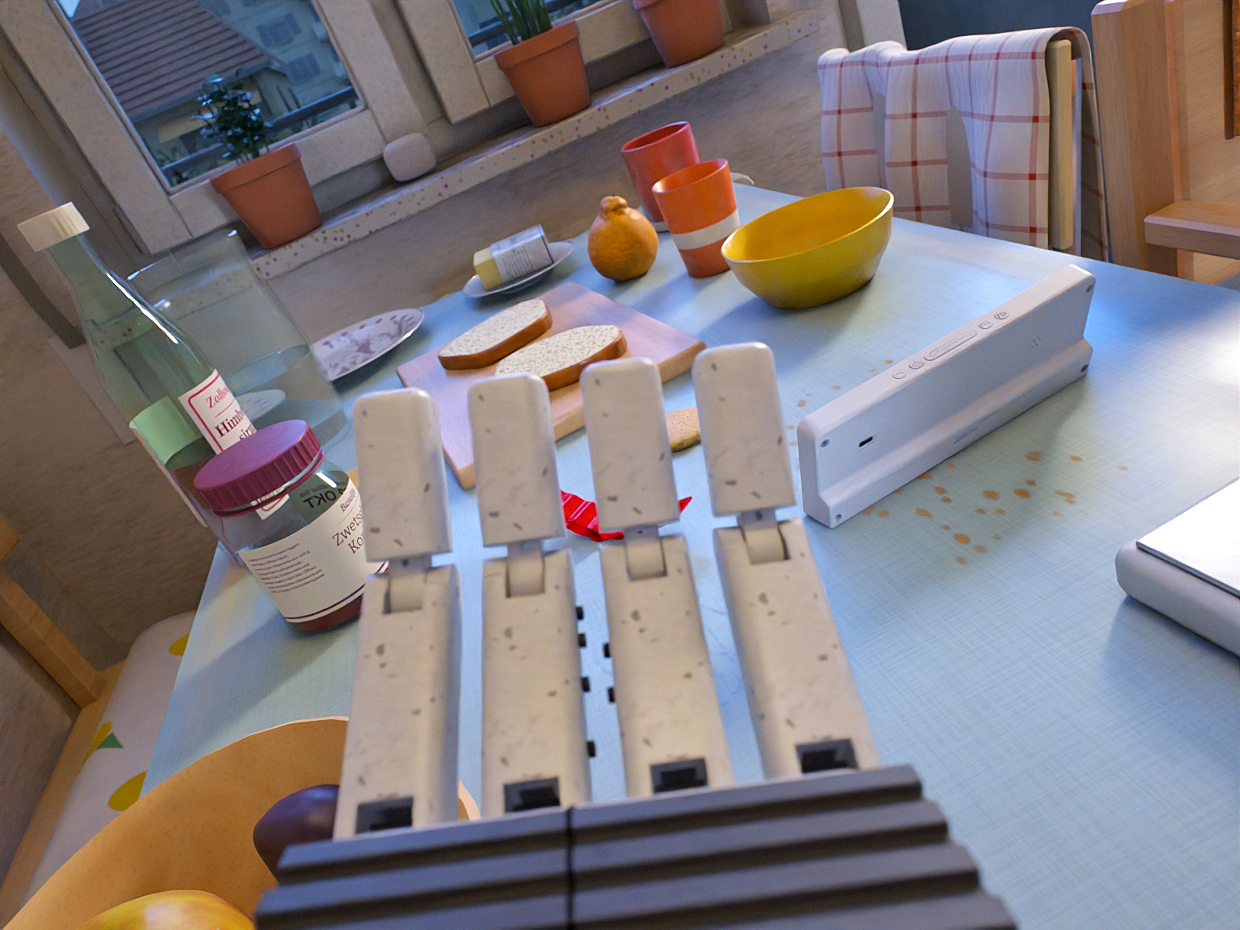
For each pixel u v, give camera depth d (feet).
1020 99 2.227
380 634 0.438
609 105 3.763
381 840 0.315
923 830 0.286
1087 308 1.328
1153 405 1.274
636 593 0.441
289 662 1.557
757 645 0.415
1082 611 1.005
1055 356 1.358
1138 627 0.959
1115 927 0.721
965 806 0.856
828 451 1.219
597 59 4.114
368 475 0.468
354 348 3.245
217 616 1.820
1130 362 1.386
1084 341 1.368
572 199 4.068
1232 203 1.884
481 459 0.469
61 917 0.948
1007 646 1.002
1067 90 2.136
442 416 2.191
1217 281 1.956
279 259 3.640
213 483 1.455
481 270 3.122
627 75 4.356
